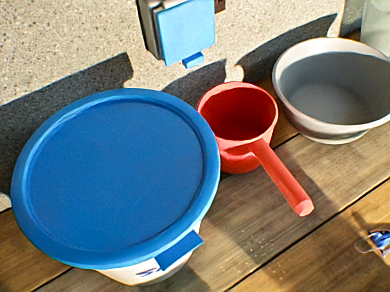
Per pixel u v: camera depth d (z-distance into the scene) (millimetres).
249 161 627
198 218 402
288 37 761
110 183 441
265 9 669
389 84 676
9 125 540
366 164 659
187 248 389
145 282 536
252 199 631
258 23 684
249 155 611
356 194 626
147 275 496
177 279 562
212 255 580
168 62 552
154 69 621
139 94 509
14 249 604
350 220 601
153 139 475
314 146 686
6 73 485
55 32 484
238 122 718
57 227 412
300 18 741
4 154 570
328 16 788
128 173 448
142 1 502
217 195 639
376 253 568
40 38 479
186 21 519
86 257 382
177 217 411
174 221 409
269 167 547
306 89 765
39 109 550
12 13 440
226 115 702
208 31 554
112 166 455
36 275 577
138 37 560
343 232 590
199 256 580
